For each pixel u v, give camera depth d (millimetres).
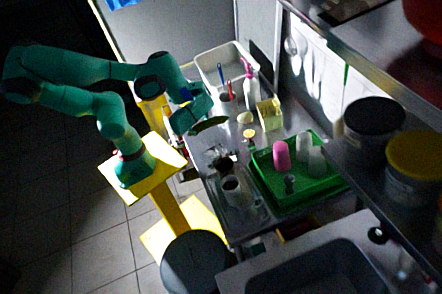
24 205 2739
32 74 1096
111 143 3027
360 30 622
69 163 2960
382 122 726
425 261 658
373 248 1168
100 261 2270
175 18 1900
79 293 2158
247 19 1820
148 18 1857
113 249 2308
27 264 2380
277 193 1337
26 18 5133
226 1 1936
